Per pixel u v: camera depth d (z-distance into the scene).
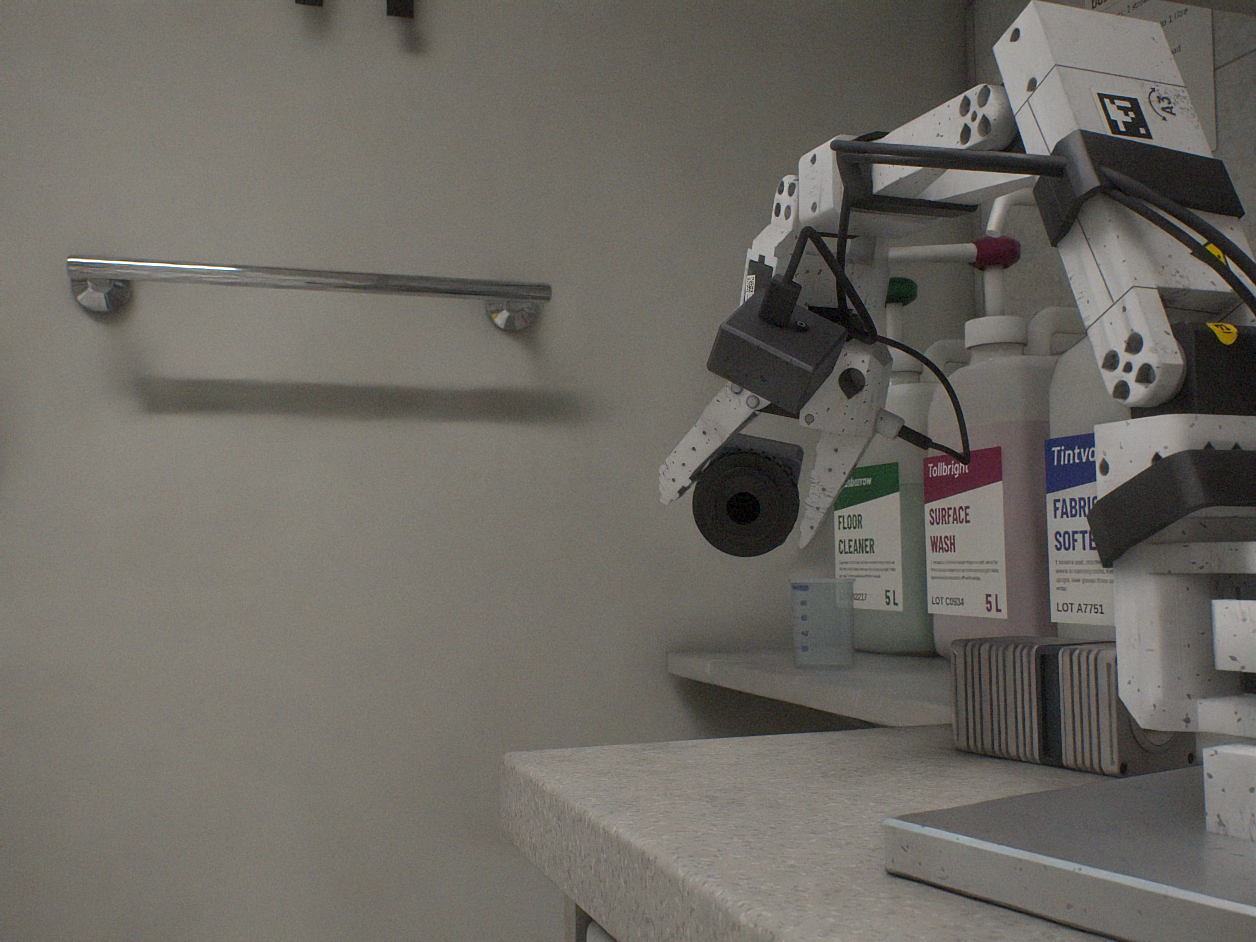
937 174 0.454
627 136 1.199
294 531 1.070
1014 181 0.464
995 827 0.332
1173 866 0.289
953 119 0.429
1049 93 0.383
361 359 1.100
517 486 1.138
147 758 1.019
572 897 0.456
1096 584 0.832
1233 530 0.353
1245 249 0.374
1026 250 1.233
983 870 0.315
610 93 1.197
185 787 1.027
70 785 0.999
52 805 0.994
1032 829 0.329
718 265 1.221
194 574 1.041
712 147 1.228
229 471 1.057
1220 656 0.328
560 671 1.138
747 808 0.437
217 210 1.070
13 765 0.987
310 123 1.101
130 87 1.054
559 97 1.180
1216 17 1.003
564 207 1.173
